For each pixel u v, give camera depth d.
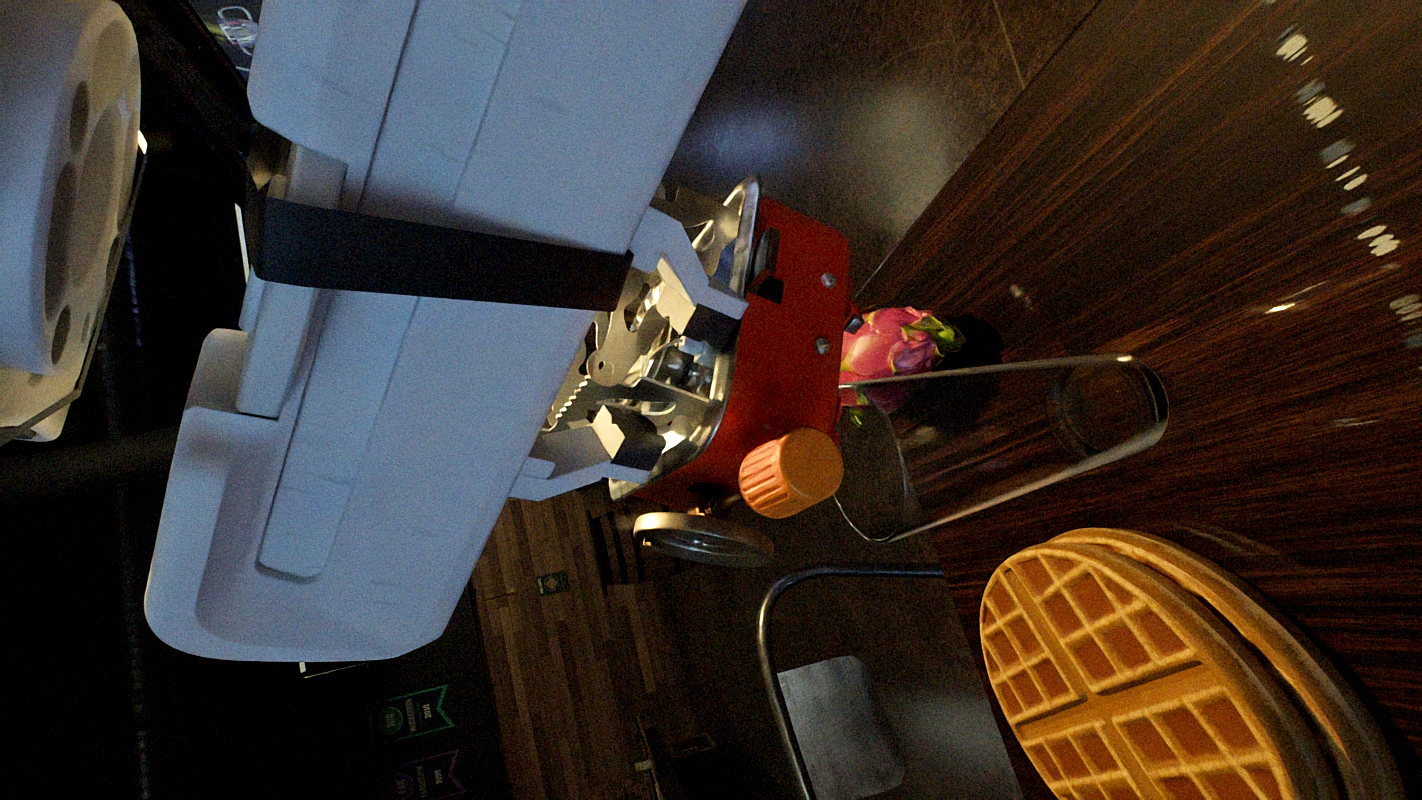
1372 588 0.244
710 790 6.050
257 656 0.152
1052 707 0.367
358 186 0.107
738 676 4.949
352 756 7.726
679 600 7.302
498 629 8.085
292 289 0.101
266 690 7.784
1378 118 0.217
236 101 7.507
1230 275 0.265
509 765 7.817
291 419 0.127
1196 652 0.273
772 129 2.343
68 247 0.098
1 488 2.948
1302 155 0.237
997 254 0.387
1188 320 0.284
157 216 8.081
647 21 0.110
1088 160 0.316
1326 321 0.239
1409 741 0.245
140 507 5.059
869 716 0.956
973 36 1.319
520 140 0.113
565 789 7.815
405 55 0.102
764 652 0.999
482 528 0.164
